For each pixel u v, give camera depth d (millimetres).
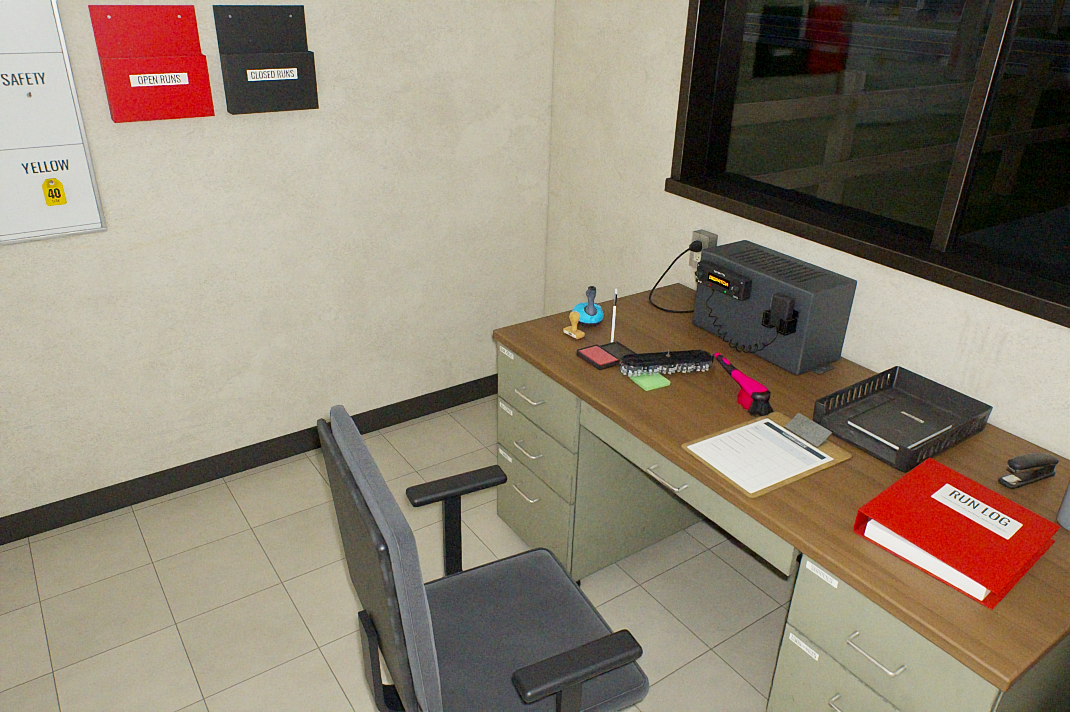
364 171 2733
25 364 2347
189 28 2254
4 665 2089
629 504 2367
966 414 1919
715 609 2360
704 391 2018
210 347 2655
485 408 3371
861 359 2188
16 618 2236
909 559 1456
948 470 1641
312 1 2422
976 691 1284
